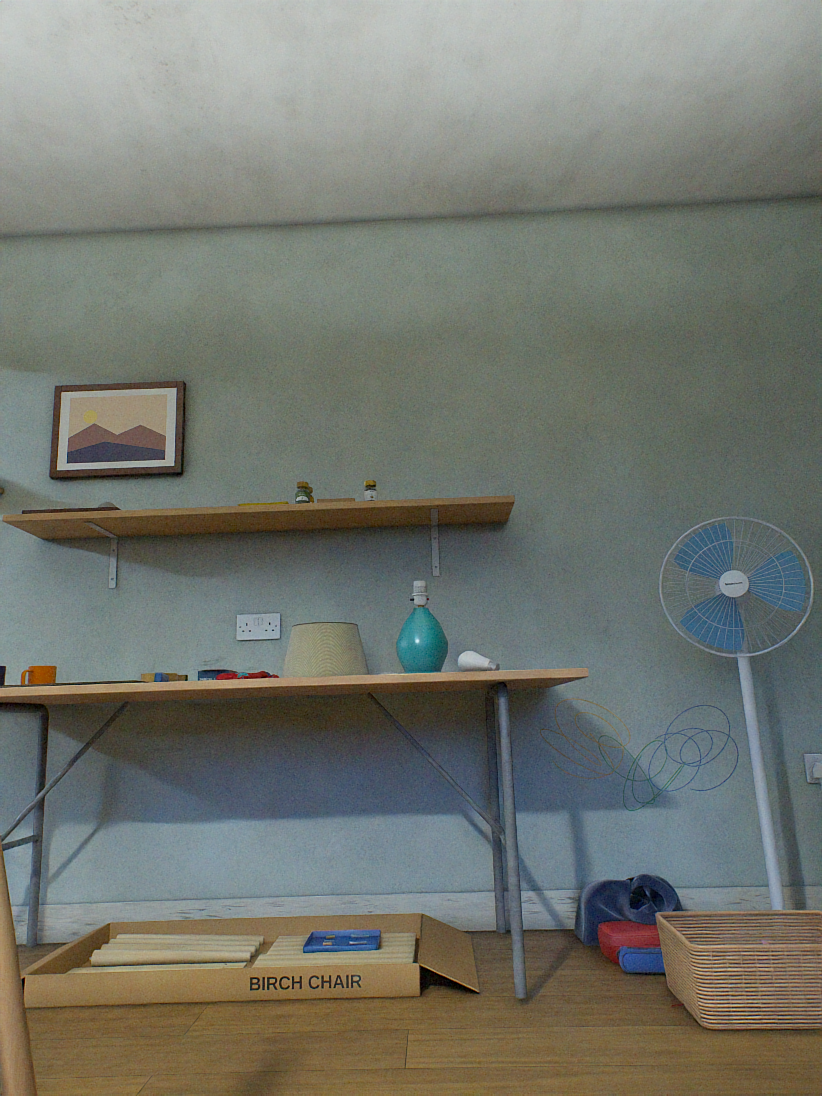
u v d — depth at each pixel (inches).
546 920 95.85
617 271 113.97
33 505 109.61
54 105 94.33
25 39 85.50
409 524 106.32
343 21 84.15
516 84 93.04
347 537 107.09
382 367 112.14
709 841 97.42
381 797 99.83
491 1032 65.28
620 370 110.78
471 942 89.93
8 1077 33.51
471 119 98.12
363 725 101.77
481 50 88.24
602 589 104.39
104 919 97.66
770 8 84.60
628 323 112.22
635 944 82.17
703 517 105.95
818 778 98.20
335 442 110.02
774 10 84.86
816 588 103.45
